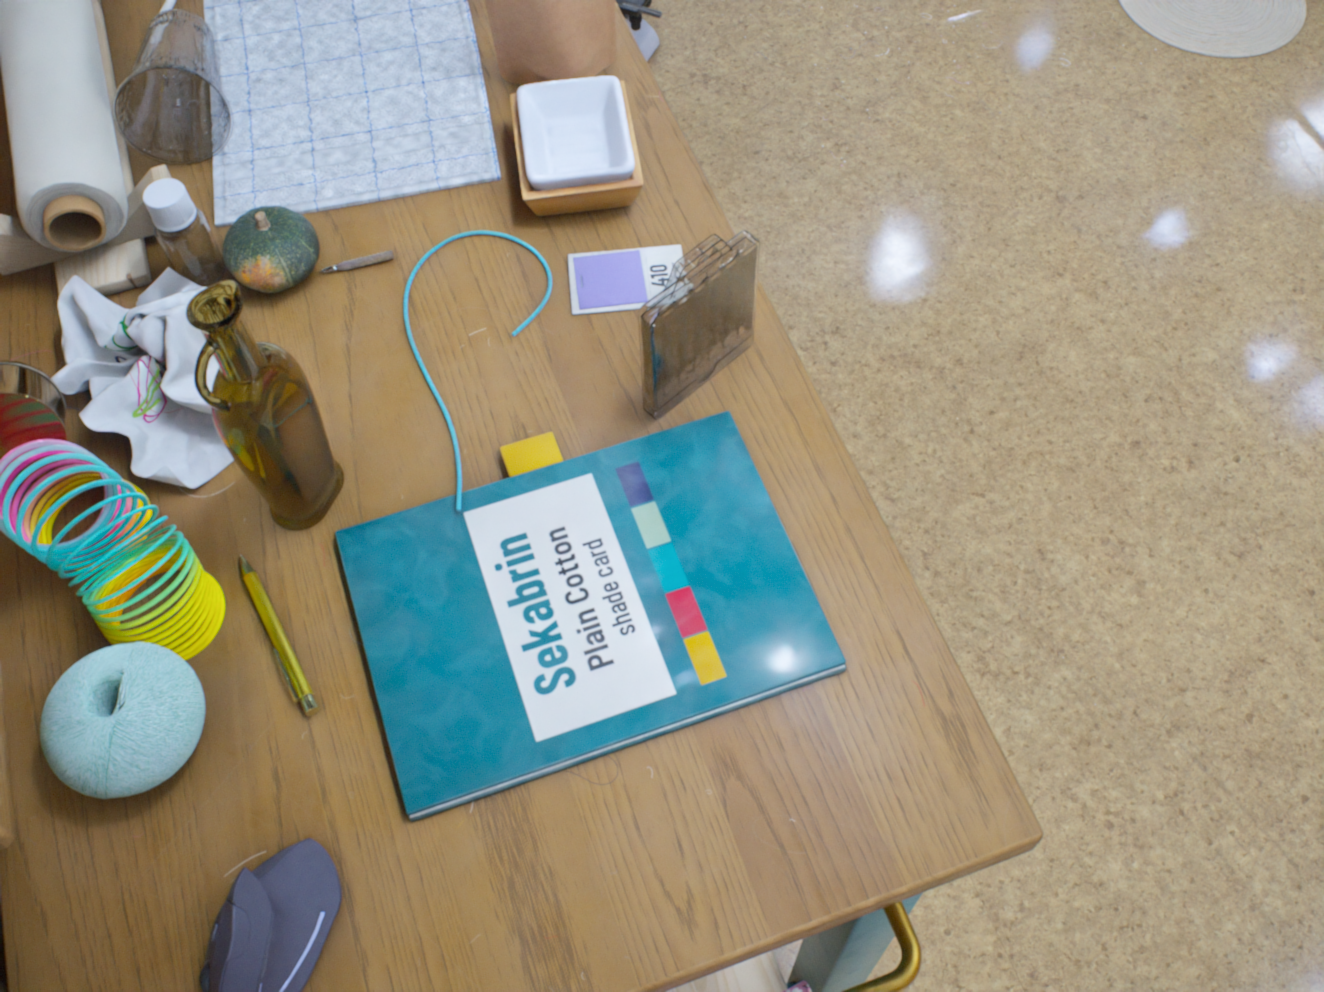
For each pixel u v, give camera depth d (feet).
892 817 2.571
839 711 2.690
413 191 3.470
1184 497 6.357
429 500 2.974
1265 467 6.442
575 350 3.196
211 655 2.777
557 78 3.638
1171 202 7.390
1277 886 5.360
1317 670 5.865
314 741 2.672
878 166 7.570
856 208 7.397
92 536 2.587
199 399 2.985
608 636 2.743
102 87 3.405
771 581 2.807
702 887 2.504
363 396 3.132
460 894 2.503
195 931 2.472
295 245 3.209
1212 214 7.338
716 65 8.048
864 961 3.852
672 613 2.770
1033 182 7.486
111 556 2.807
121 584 2.823
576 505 2.915
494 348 3.203
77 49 3.385
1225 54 8.032
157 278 3.340
